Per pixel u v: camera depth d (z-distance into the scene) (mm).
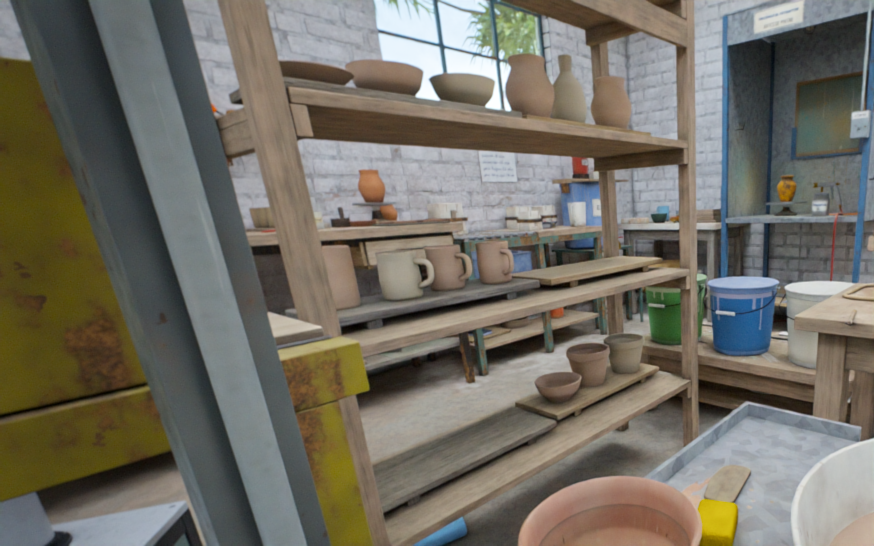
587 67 3978
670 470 731
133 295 230
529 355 3244
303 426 423
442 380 2830
